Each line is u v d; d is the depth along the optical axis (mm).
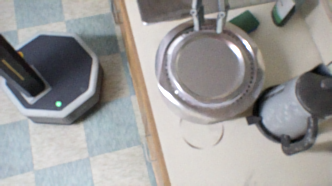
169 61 821
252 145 874
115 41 1963
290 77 951
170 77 806
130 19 983
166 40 831
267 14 1021
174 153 852
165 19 986
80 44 1657
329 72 730
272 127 836
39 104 1535
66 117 1571
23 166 1680
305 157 872
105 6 2043
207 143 867
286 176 851
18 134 1734
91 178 1682
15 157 1693
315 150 880
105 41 1958
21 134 1735
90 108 1719
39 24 1968
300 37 1000
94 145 1741
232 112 776
